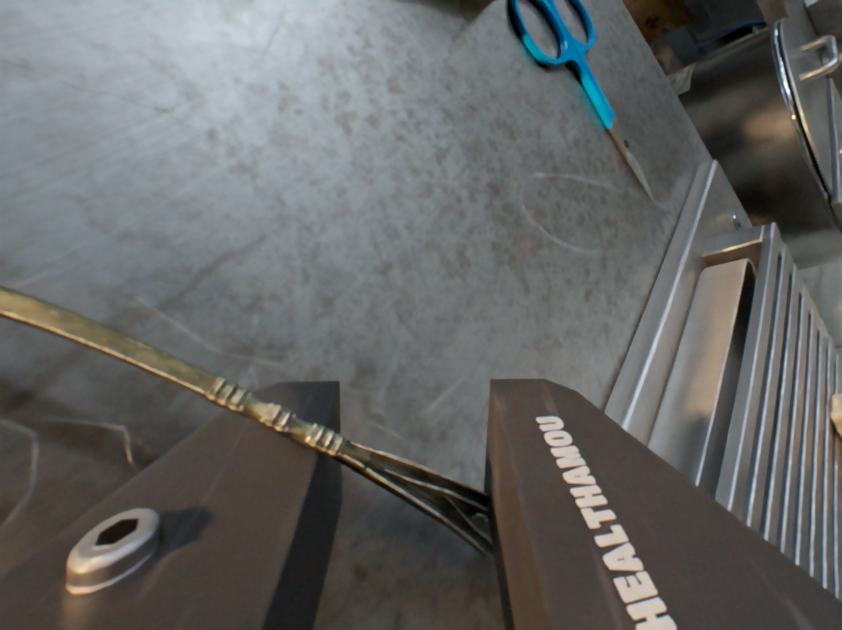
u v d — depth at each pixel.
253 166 0.101
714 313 0.187
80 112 0.080
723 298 0.191
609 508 0.061
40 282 0.071
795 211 0.464
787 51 0.478
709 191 0.252
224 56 0.102
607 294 0.182
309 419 0.072
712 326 0.181
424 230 0.130
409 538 0.100
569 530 0.057
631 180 0.220
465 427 0.121
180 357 0.081
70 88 0.080
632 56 0.260
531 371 0.143
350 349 0.105
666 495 0.065
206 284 0.087
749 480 0.133
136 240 0.081
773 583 0.052
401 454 0.106
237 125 0.101
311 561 0.061
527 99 0.181
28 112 0.075
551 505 0.061
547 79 0.195
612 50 0.245
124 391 0.074
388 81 0.136
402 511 0.101
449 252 0.135
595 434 0.077
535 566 0.052
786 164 0.454
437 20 0.158
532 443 0.073
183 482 0.057
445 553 0.105
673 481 0.068
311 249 0.106
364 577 0.091
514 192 0.161
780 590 0.051
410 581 0.097
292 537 0.051
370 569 0.093
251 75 0.106
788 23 0.543
